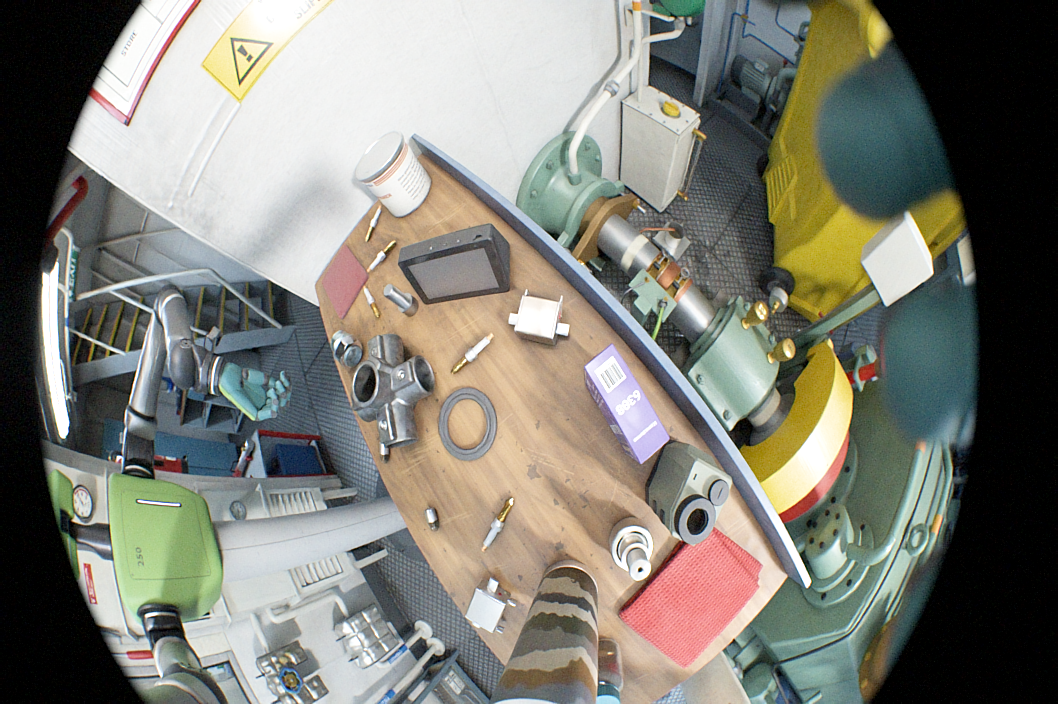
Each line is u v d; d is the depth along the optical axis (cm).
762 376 55.9
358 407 34.8
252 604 43.3
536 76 59.5
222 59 12.4
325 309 52.1
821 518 28.9
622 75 60.8
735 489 23.8
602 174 114.8
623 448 28.6
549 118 74.0
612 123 92.4
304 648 56.1
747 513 22.3
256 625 41.8
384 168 38.4
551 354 35.0
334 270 52.7
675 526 16.6
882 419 23.7
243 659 29.5
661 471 24.7
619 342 32.7
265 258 45.2
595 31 54.2
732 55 94.0
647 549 21.5
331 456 150.0
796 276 72.4
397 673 79.7
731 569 20.4
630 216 124.1
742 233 102.5
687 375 72.6
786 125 59.5
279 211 41.9
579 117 80.6
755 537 21.0
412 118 50.0
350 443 146.7
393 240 47.9
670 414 28.8
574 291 35.9
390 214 51.6
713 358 65.8
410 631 107.3
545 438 32.9
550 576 25.6
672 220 116.6
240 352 189.6
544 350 35.4
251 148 28.7
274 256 46.9
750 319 55.1
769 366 55.5
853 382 37.3
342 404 154.9
